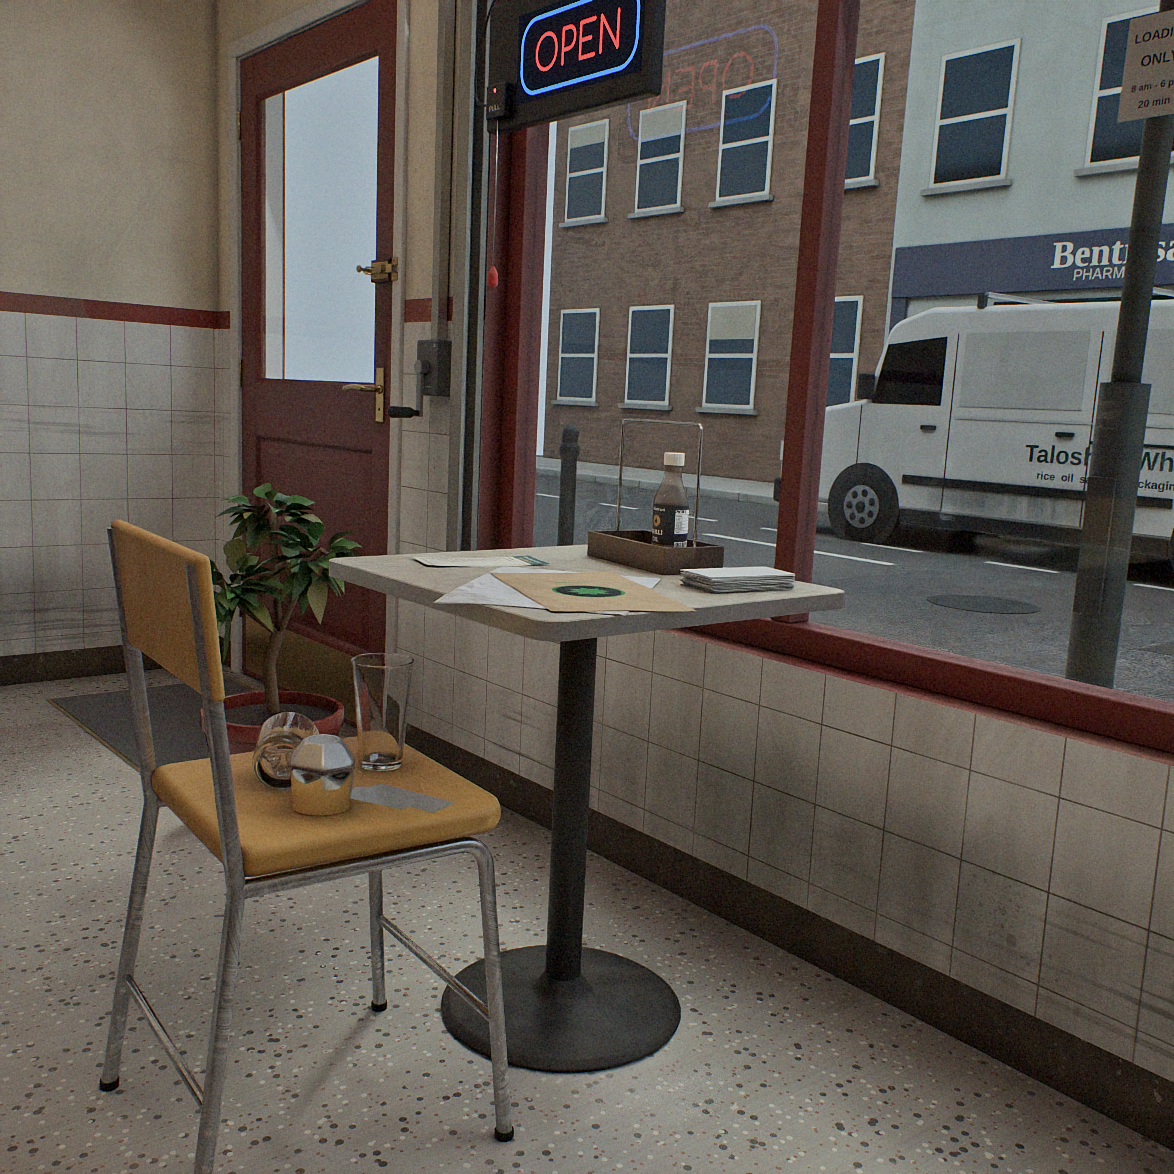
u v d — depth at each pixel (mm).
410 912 2318
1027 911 1835
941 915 1957
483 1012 1626
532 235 2839
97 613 4004
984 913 1894
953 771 1920
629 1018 1919
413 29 3021
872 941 2072
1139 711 1738
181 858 2529
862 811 2069
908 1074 1839
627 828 2570
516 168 2823
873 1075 1831
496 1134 1626
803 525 2238
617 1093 1749
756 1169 1593
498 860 2596
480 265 2829
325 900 2354
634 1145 1630
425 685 3193
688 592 1743
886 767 2023
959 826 1919
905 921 2014
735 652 2282
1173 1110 1682
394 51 3103
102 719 3508
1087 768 1743
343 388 3318
